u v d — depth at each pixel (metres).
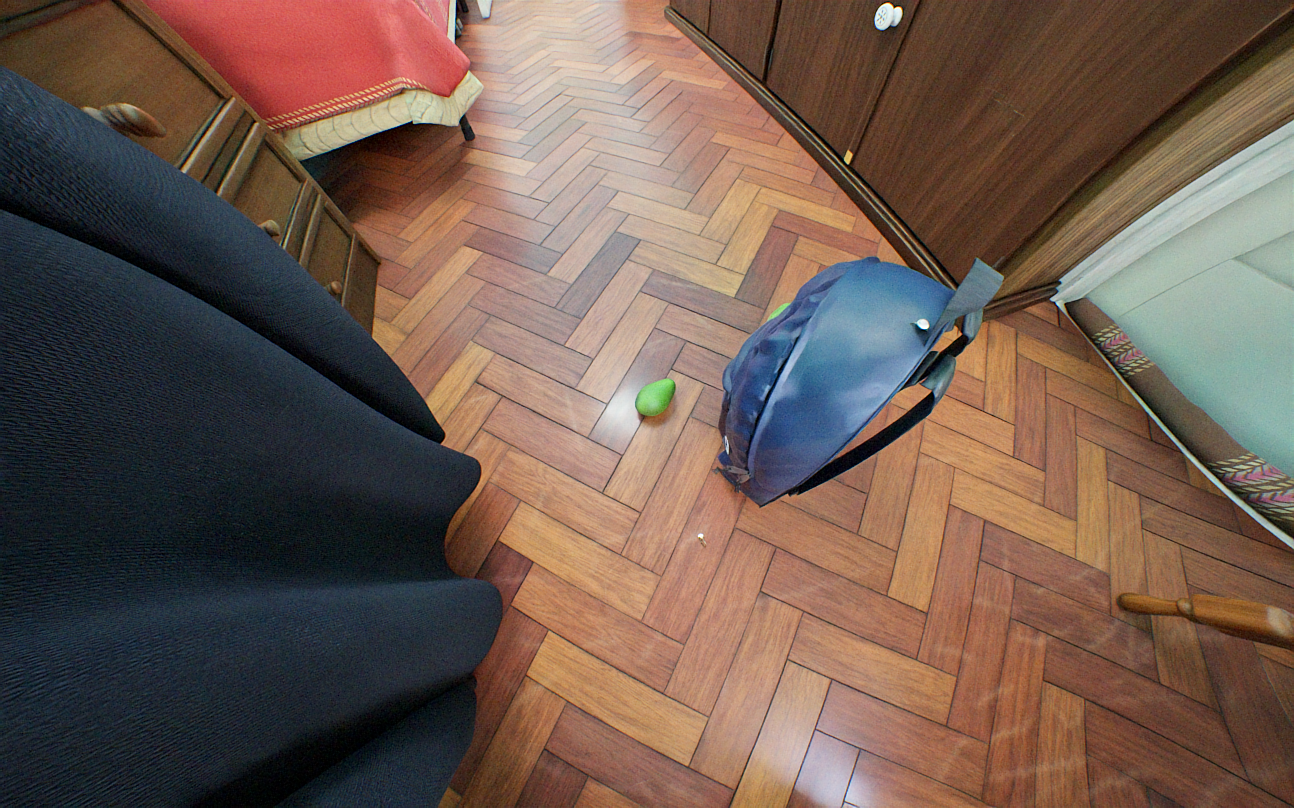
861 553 0.584
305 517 0.283
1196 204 0.551
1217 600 0.425
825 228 0.911
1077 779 0.435
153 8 0.545
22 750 0.115
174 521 0.180
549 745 0.467
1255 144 0.492
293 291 0.288
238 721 0.158
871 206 0.902
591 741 0.471
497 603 0.464
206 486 0.201
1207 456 0.626
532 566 0.575
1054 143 0.489
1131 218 0.596
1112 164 0.445
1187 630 0.513
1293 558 0.563
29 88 0.179
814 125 0.998
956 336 0.771
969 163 0.631
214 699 0.150
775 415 0.374
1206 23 0.350
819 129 0.986
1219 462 0.614
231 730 0.155
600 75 1.302
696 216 0.923
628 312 0.790
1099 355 0.757
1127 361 0.709
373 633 0.256
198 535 0.191
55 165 0.162
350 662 0.228
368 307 0.778
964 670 0.502
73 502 0.149
